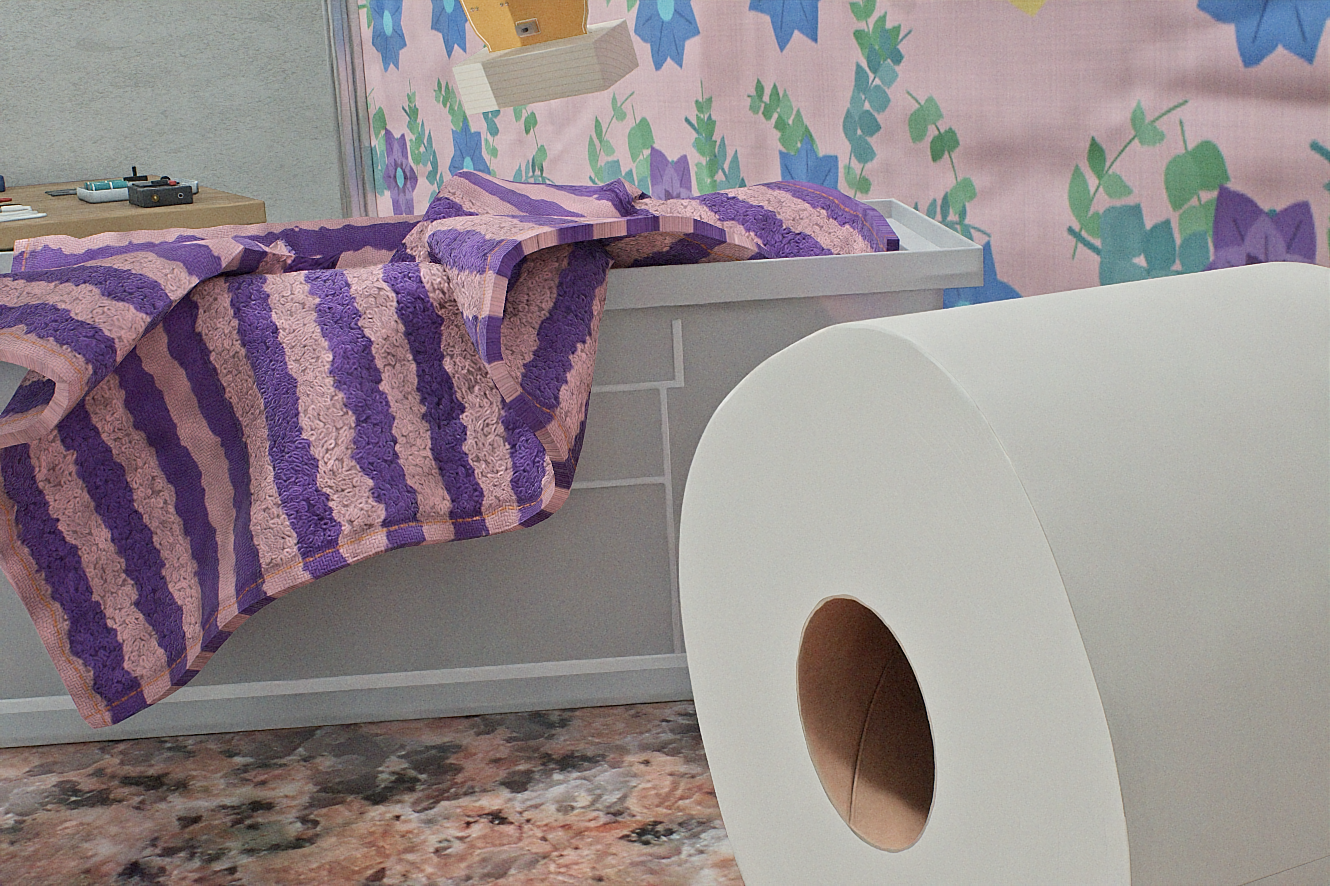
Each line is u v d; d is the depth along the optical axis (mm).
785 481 329
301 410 463
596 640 520
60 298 450
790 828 349
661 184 882
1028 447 268
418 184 1169
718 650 366
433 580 513
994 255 666
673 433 506
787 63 767
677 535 513
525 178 1021
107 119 2718
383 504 458
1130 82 590
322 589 512
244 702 516
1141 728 256
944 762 295
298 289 477
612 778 468
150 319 451
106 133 2721
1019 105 640
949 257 490
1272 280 320
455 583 513
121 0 2696
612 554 513
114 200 2277
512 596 515
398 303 477
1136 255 601
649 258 492
